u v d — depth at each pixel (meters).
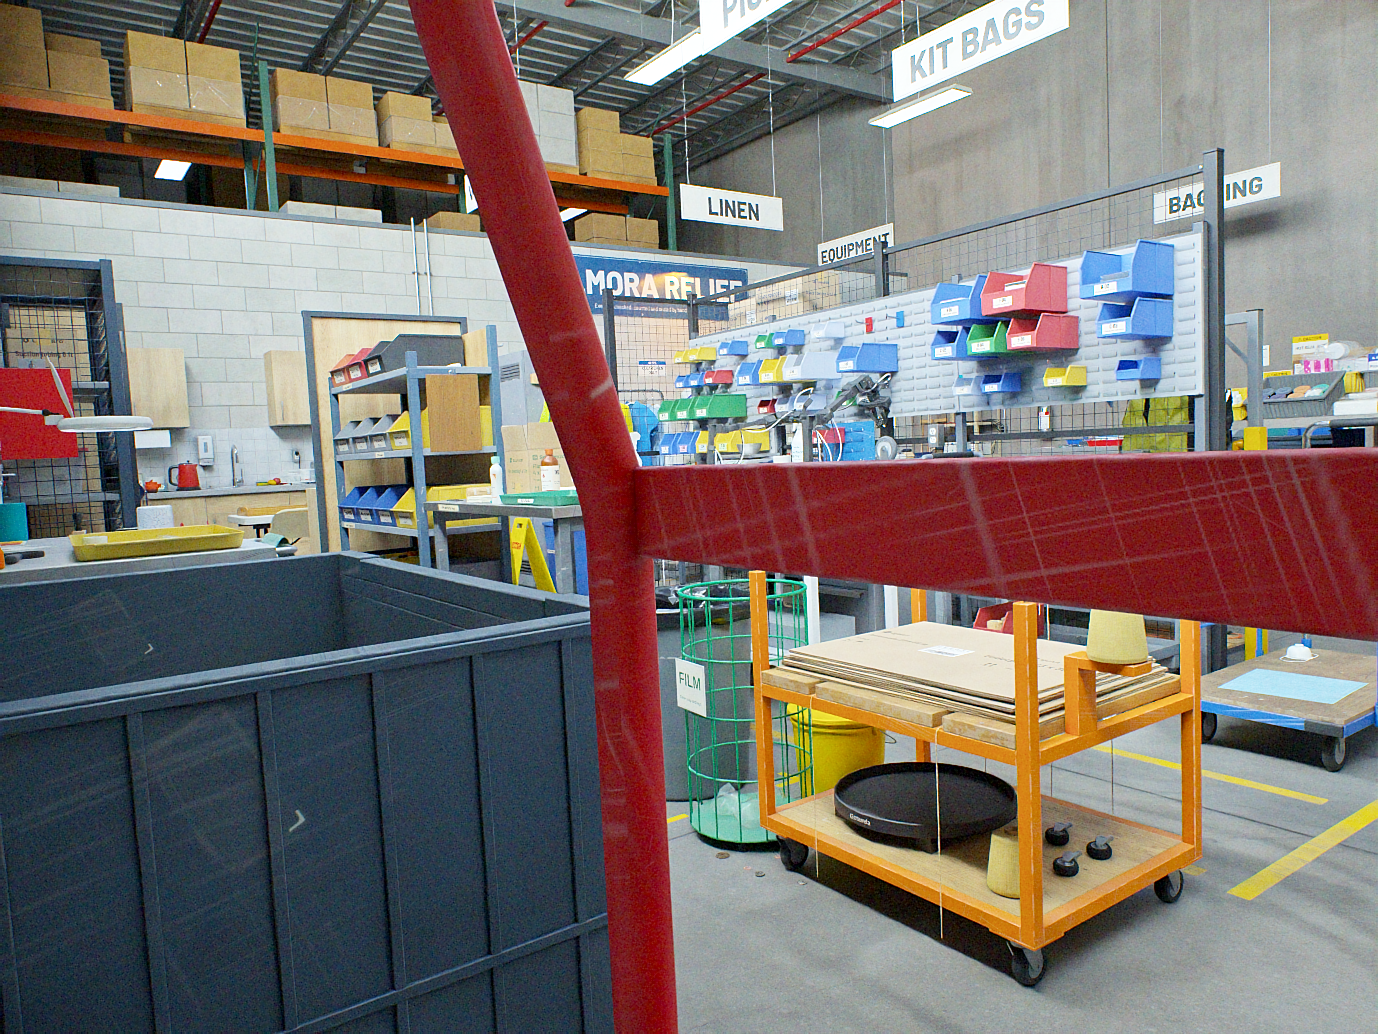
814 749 2.711
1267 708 2.879
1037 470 0.224
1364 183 8.538
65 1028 0.796
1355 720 2.758
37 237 7.318
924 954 1.946
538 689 1.037
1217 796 2.695
